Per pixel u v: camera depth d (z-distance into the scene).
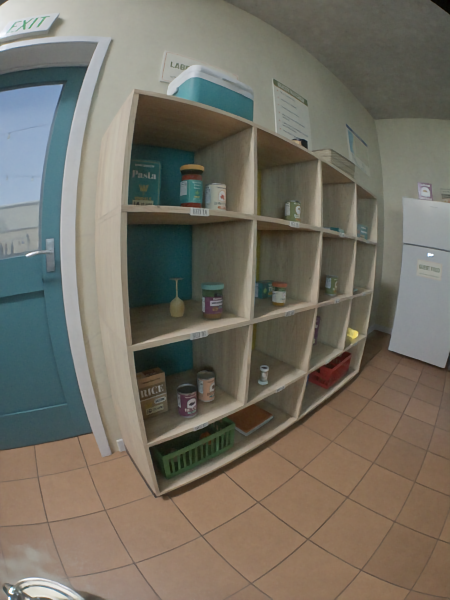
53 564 0.380
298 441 1.258
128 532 0.665
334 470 1.004
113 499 0.822
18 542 0.392
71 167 0.727
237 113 0.760
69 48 0.473
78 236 0.840
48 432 1.061
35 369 0.999
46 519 0.589
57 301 1.013
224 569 0.538
